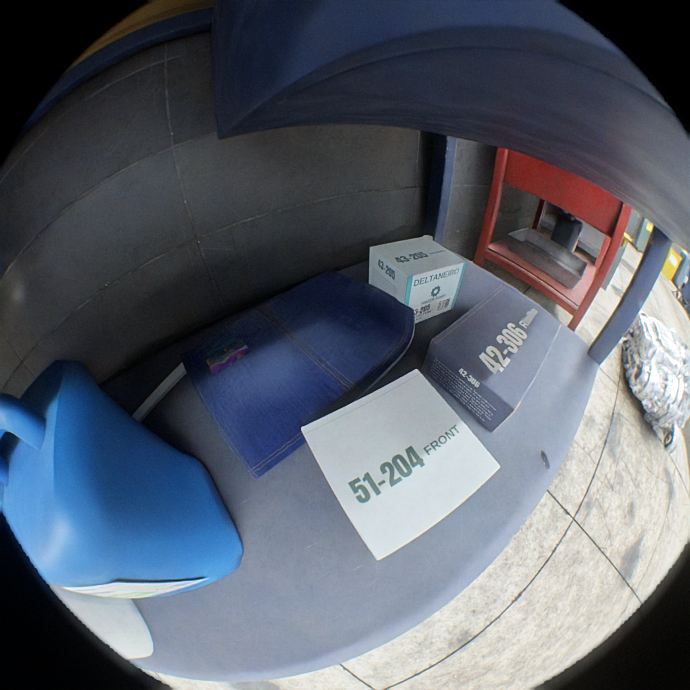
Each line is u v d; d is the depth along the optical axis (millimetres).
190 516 152
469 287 573
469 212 838
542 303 859
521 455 280
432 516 167
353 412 245
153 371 398
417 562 198
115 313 340
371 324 477
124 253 298
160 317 422
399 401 252
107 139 145
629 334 594
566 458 414
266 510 247
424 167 584
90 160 144
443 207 634
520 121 77
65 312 242
